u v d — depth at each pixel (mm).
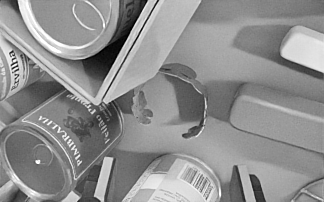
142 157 361
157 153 353
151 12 207
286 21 279
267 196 318
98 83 247
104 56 275
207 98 303
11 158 303
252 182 200
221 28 301
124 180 378
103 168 202
